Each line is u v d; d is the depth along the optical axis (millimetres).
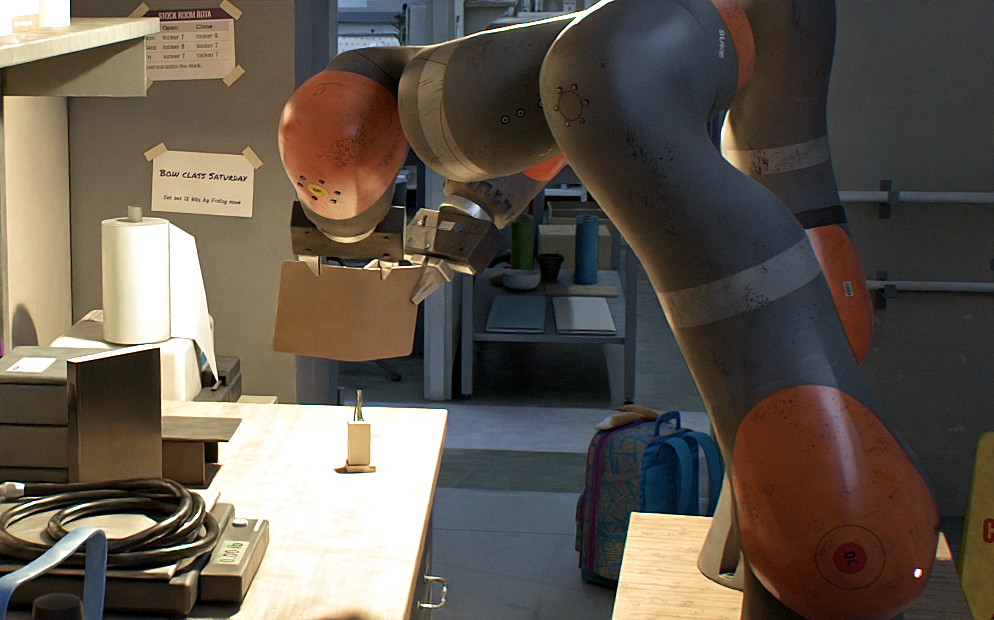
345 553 2330
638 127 1552
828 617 1570
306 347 2229
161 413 2788
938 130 5340
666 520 2852
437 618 4694
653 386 7144
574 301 7461
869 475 1544
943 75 5317
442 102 1747
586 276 7939
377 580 2229
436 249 2281
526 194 2302
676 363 7533
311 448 2822
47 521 2277
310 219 2026
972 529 3989
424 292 2271
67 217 3771
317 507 2524
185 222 3746
